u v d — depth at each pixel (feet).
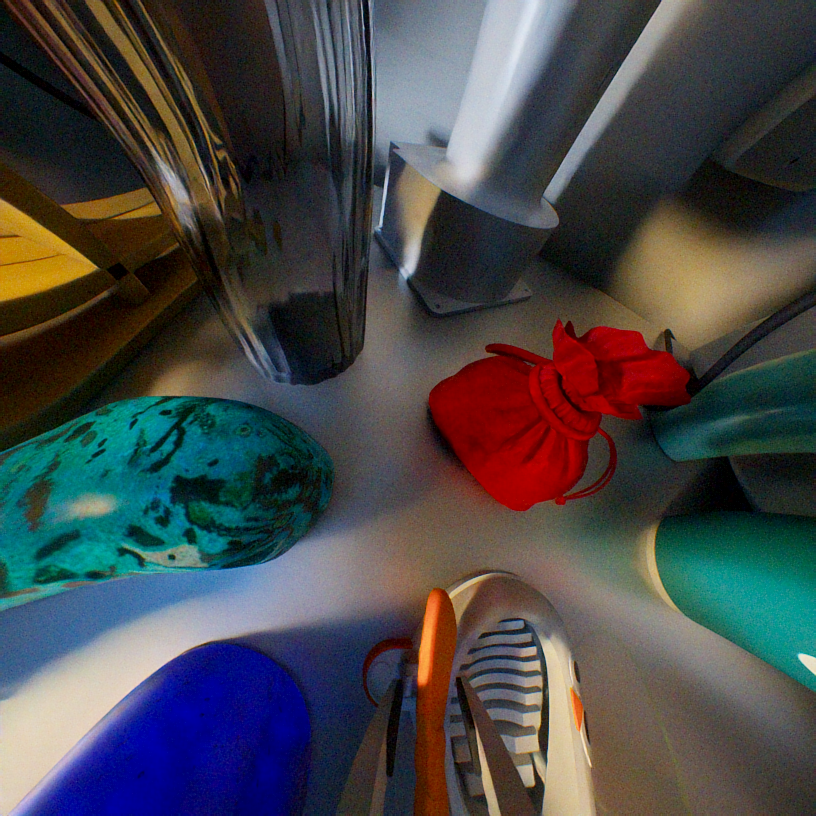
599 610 0.369
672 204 0.663
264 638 0.264
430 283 0.607
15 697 0.212
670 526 0.428
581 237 0.878
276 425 0.235
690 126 0.543
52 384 0.296
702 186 0.610
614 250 0.863
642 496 0.506
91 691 0.216
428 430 0.458
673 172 0.607
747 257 0.697
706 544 0.349
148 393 0.362
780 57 0.483
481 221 0.436
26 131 0.587
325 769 0.223
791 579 0.275
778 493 0.459
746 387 0.415
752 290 0.760
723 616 0.321
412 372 0.508
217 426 0.190
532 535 0.410
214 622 0.257
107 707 0.214
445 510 0.399
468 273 0.546
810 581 0.268
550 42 0.257
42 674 0.217
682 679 0.345
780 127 0.469
